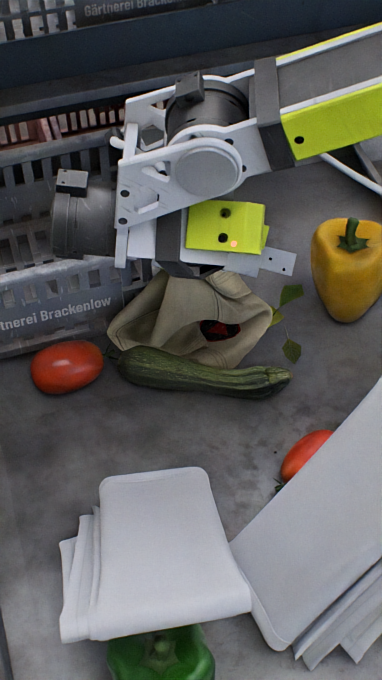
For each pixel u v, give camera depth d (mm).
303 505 783
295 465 881
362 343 1032
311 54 669
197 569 710
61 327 1038
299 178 1209
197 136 654
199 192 678
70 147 1080
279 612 785
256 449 947
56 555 878
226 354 1003
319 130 641
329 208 1171
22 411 984
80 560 771
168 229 715
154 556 739
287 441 952
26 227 1142
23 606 846
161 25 1138
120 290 1005
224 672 803
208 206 718
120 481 878
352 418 761
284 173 1216
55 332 1023
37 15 1134
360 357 1019
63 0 1135
